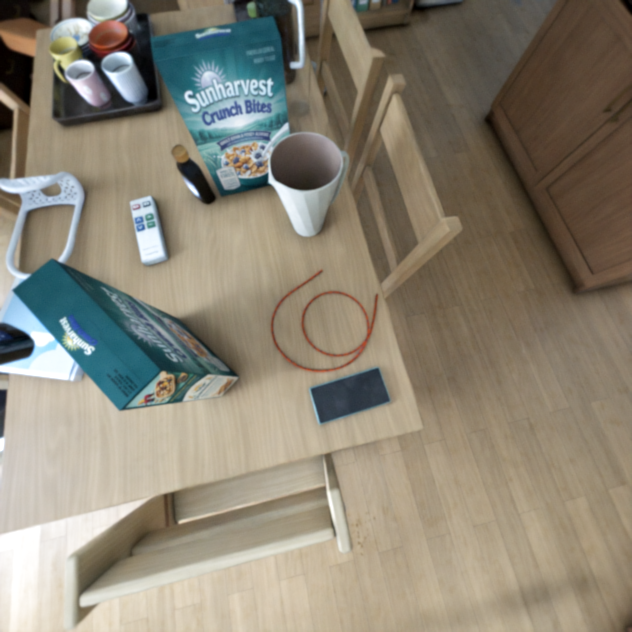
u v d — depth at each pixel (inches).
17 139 33.86
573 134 49.27
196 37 16.05
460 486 46.11
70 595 15.52
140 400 11.15
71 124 28.98
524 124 57.93
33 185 23.40
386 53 74.86
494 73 73.02
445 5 80.62
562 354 52.38
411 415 21.46
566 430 48.65
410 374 51.16
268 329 23.28
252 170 24.86
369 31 77.27
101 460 20.44
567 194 52.44
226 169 23.96
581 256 52.11
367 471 46.64
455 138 66.81
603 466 47.09
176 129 29.25
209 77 17.06
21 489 19.89
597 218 48.37
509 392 50.38
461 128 67.69
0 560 42.87
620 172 43.85
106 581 16.29
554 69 50.07
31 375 22.11
